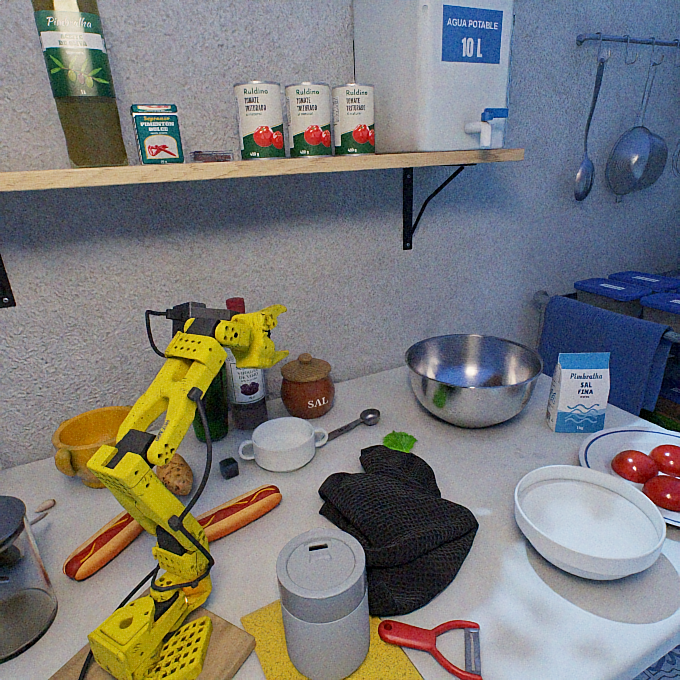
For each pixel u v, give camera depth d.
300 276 1.013
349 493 0.658
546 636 0.515
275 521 0.697
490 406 0.820
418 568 0.578
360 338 1.132
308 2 0.853
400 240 1.096
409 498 0.652
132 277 0.865
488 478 0.767
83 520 0.717
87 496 0.769
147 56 0.771
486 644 0.509
